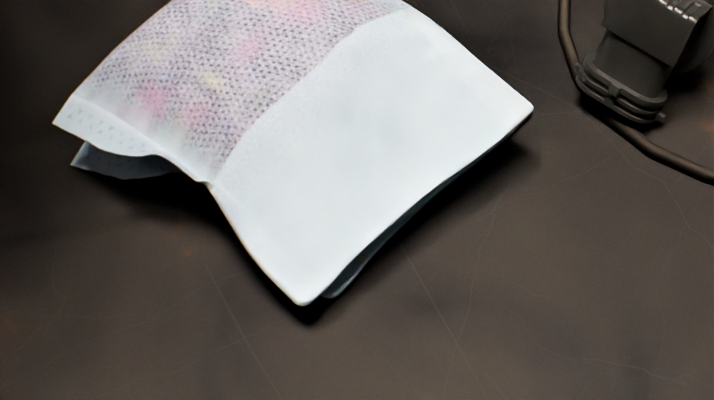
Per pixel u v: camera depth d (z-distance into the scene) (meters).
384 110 0.404
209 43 0.403
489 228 0.414
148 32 0.410
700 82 0.445
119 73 0.409
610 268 0.406
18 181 0.425
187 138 0.400
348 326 0.395
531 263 0.407
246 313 0.398
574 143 0.432
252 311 0.398
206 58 0.401
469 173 0.426
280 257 0.390
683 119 0.436
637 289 0.401
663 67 0.422
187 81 0.401
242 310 0.398
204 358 0.389
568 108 0.439
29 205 0.420
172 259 0.409
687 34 0.415
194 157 0.400
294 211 0.393
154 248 0.411
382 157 0.402
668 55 0.418
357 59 0.405
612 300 0.399
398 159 0.403
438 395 0.382
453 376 0.386
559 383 0.384
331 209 0.395
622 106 0.428
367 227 0.396
